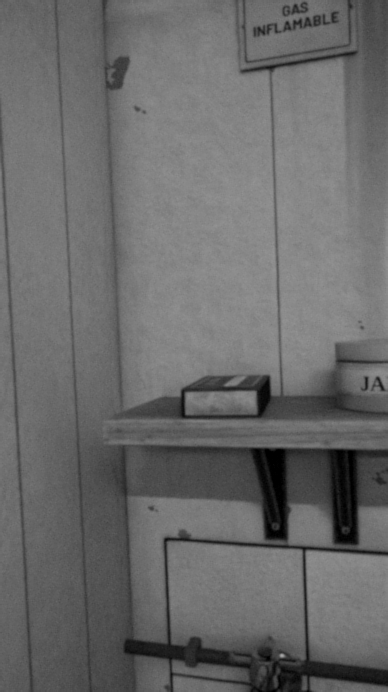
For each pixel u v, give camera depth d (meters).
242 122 0.597
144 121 0.626
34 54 0.486
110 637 0.599
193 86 0.609
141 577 0.656
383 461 0.577
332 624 0.592
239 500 0.620
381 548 0.582
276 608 0.607
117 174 0.638
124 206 0.638
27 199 0.469
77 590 0.533
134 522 0.655
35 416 0.472
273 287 0.597
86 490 0.556
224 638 0.624
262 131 0.592
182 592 0.635
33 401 0.470
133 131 0.630
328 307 0.583
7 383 0.435
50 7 0.515
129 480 0.654
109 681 0.594
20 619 0.443
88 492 0.560
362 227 0.570
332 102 0.572
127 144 0.633
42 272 0.489
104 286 0.609
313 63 0.575
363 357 0.466
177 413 0.505
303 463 0.599
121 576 0.631
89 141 0.584
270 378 0.603
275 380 0.602
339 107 0.570
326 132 0.575
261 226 0.597
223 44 0.598
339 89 0.569
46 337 0.492
